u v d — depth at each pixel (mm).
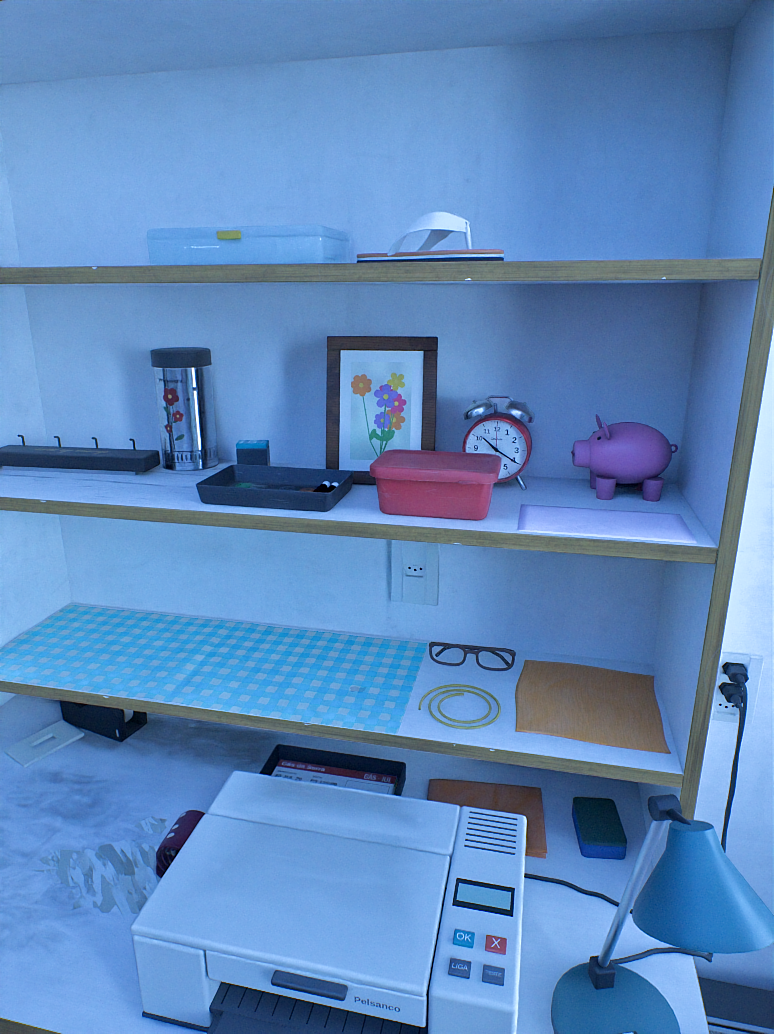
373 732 938
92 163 1071
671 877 583
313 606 1218
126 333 1143
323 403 1103
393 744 936
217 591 1253
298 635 1201
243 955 725
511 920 759
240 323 1094
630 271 701
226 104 1001
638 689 1034
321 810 921
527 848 1029
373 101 957
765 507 1008
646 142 899
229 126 1009
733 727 1120
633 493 970
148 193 1065
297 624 1236
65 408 1211
